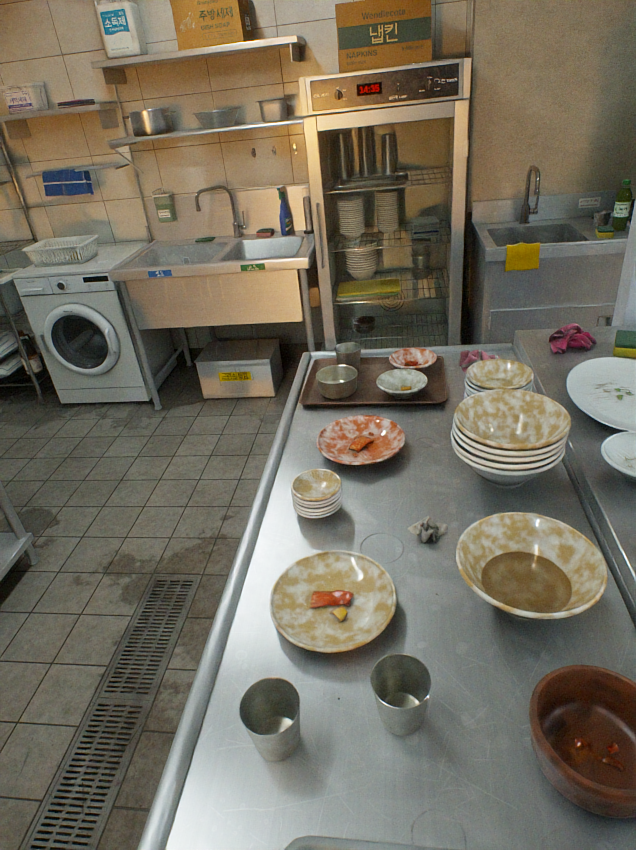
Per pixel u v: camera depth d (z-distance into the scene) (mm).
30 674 1849
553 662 725
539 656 734
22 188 3456
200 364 3310
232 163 3235
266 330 3766
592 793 535
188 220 3416
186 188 3339
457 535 942
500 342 2660
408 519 988
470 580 758
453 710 684
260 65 2961
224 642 797
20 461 3024
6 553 2171
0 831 1447
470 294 3046
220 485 2651
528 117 2645
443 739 655
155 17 2904
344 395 1361
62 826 1503
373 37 2464
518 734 651
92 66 2789
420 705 625
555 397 1200
